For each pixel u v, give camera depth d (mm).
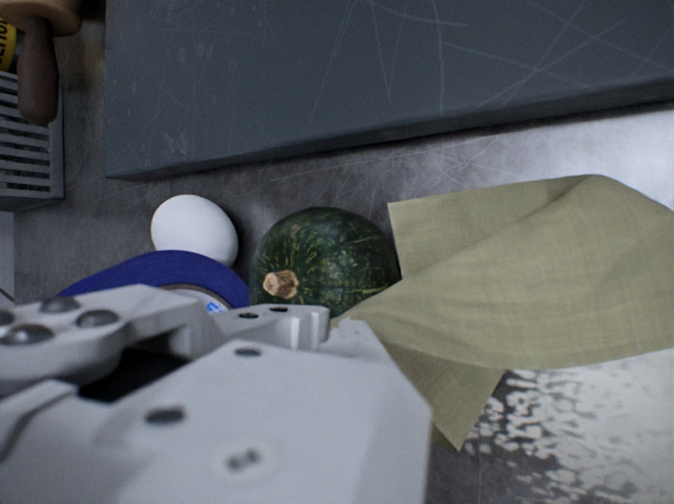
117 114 296
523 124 174
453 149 190
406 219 189
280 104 213
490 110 159
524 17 150
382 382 59
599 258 133
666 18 127
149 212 317
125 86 291
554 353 127
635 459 152
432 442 192
